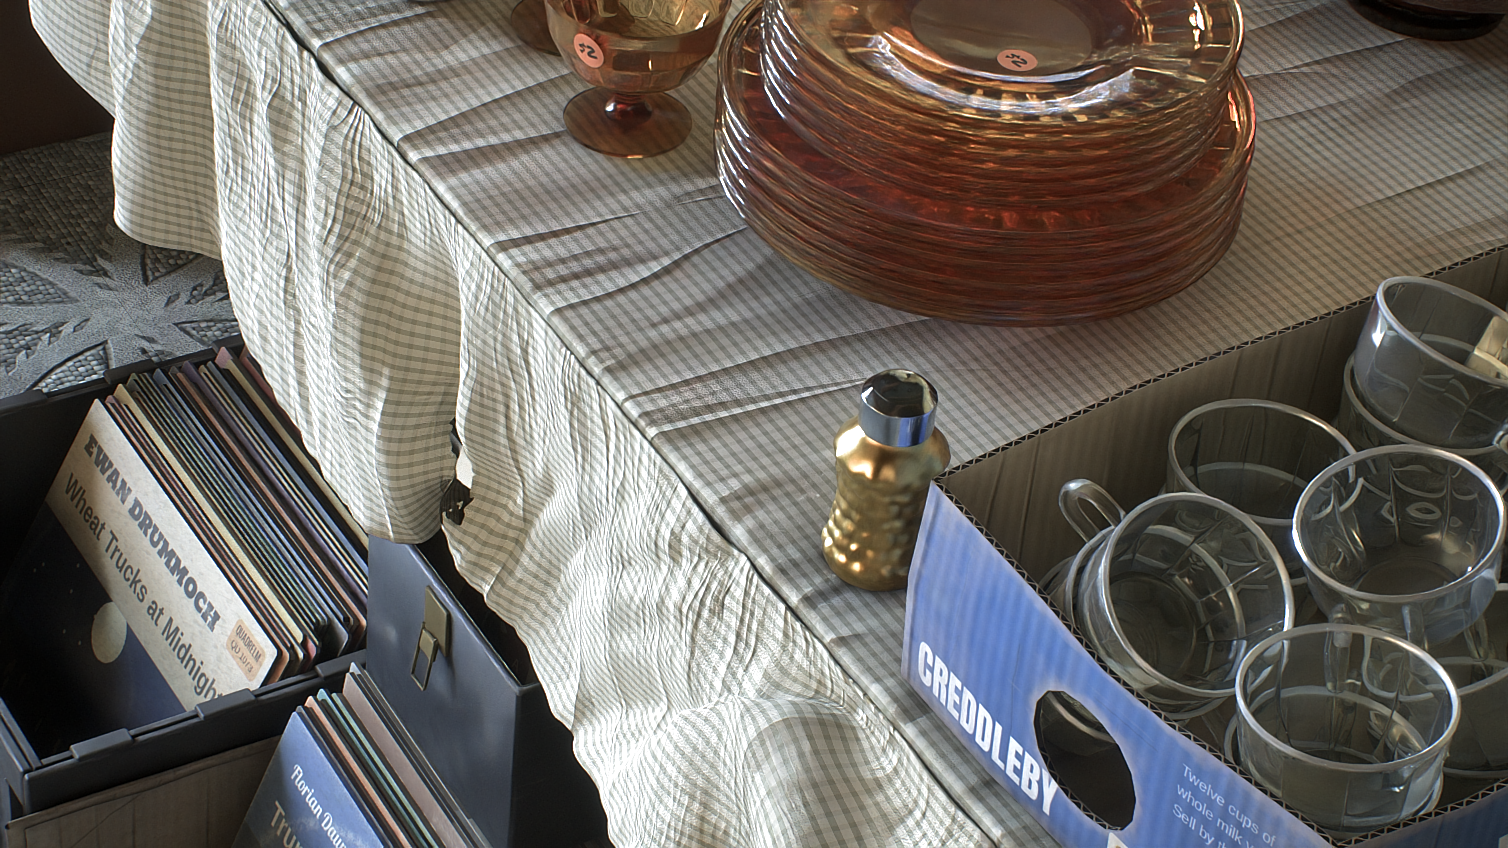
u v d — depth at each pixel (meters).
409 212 1.648
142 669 2.334
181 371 2.460
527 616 1.668
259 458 2.381
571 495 1.569
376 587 2.116
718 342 1.518
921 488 1.354
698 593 1.431
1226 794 1.170
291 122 1.732
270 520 2.324
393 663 2.126
